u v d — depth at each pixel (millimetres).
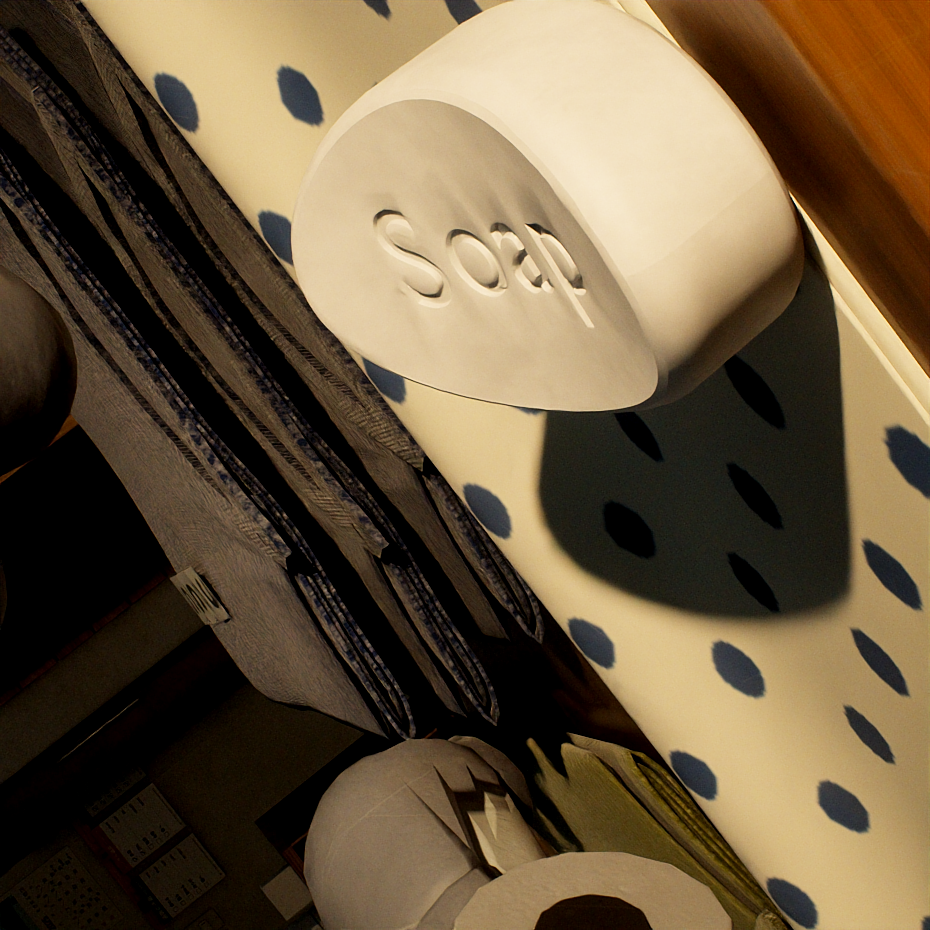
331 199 311
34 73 550
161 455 644
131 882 7180
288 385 655
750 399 335
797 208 275
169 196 615
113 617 6094
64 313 606
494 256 293
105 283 668
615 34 267
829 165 260
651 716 462
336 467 567
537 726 711
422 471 563
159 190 625
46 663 6053
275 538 539
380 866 153
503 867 151
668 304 254
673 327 256
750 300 263
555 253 275
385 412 555
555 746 655
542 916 141
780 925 570
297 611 579
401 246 308
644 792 594
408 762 160
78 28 553
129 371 593
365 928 153
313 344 592
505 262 291
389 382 457
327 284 323
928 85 249
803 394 314
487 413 442
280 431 572
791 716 431
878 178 251
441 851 151
